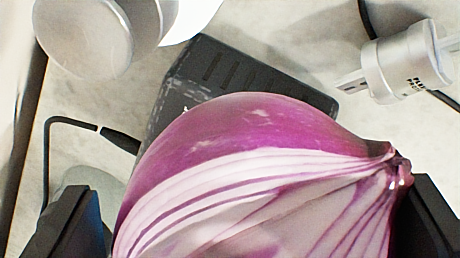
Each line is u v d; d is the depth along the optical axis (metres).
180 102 0.280
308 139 0.134
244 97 0.145
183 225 0.144
